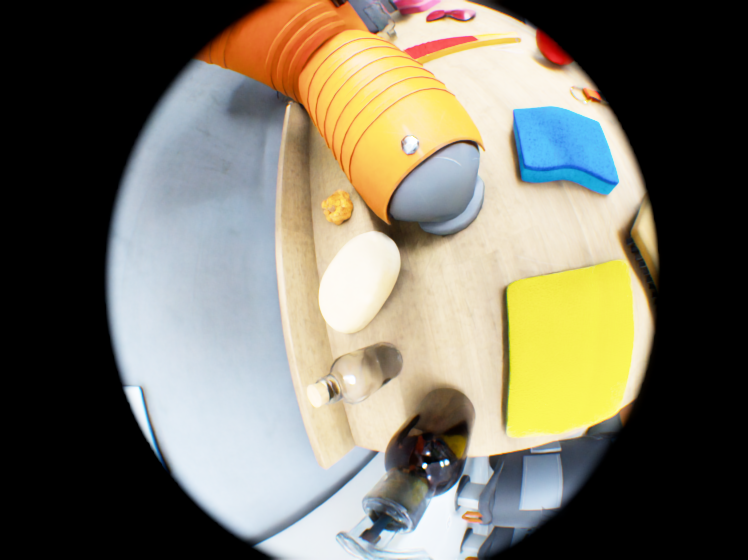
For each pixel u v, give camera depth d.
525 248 0.131
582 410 0.074
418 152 0.101
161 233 0.106
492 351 0.141
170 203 0.116
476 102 0.151
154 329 0.086
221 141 0.182
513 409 0.109
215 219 0.171
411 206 0.126
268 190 0.254
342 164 0.141
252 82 0.237
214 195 0.172
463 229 0.162
